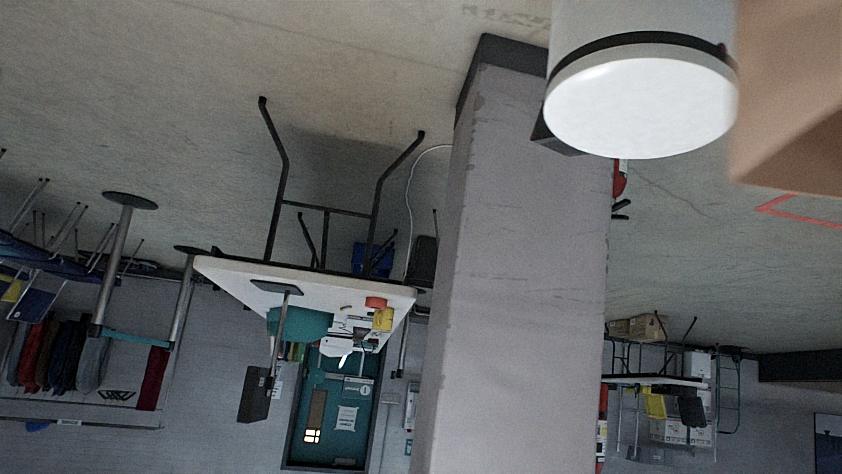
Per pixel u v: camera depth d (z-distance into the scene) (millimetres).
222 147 2617
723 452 7605
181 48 1836
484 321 1426
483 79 1563
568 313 1490
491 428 1377
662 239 3275
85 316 5480
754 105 167
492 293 1446
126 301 6094
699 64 719
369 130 2280
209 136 2509
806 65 143
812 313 4870
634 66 729
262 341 6370
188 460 5950
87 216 4209
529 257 1493
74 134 2661
